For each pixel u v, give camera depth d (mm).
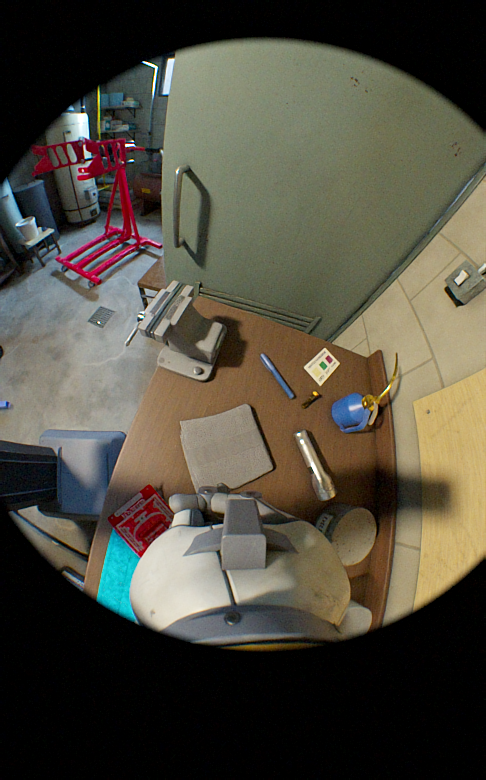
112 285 1443
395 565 209
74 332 1100
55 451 532
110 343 1181
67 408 840
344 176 376
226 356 455
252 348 492
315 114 255
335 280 683
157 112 1285
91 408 913
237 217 512
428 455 285
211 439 328
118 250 1701
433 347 383
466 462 202
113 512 205
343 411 414
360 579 225
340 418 424
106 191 1893
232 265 668
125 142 758
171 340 364
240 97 231
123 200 1354
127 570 150
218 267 678
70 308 1175
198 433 327
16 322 890
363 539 239
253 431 364
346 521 257
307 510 311
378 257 569
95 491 540
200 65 156
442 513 192
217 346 392
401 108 191
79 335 1108
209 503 107
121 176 1149
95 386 992
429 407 331
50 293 1152
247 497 110
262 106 250
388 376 517
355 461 402
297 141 318
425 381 381
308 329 936
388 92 170
